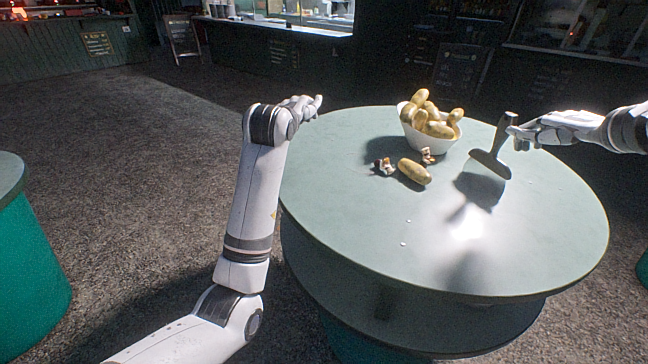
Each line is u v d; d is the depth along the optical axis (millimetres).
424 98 804
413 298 678
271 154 410
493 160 613
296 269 737
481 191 651
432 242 514
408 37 4048
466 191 649
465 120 1013
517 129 471
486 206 606
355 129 914
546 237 533
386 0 3720
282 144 417
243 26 4720
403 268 464
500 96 3924
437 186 662
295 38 4003
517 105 3845
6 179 1017
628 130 314
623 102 3157
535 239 528
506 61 3686
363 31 3585
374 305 660
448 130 722
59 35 4538
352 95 3994
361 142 838
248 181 402
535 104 3708
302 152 776
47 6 5418
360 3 3293
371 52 3947
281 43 4354
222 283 413
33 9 5286
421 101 801
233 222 406
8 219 1005
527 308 664
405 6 4201
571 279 454
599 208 613
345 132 892
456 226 551
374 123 960
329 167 716
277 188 426
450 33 3787
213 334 347
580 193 658
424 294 444
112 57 5241
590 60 3054
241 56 5129
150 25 6784
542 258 490
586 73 3243
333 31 3758
